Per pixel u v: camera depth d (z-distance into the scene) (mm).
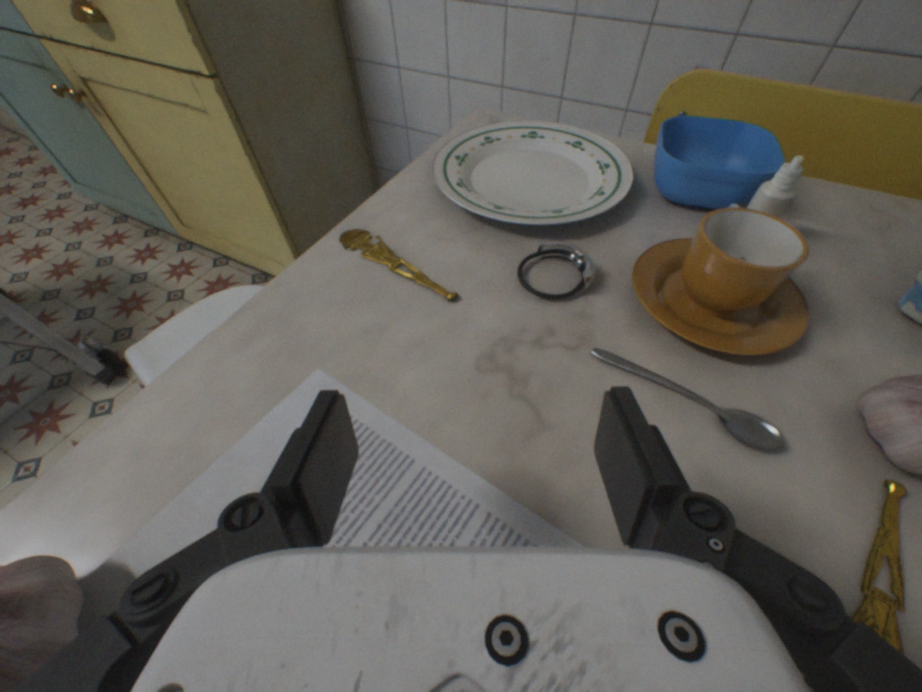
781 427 228
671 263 302
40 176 1869
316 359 261
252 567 69
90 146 1274
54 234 1594
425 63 991
